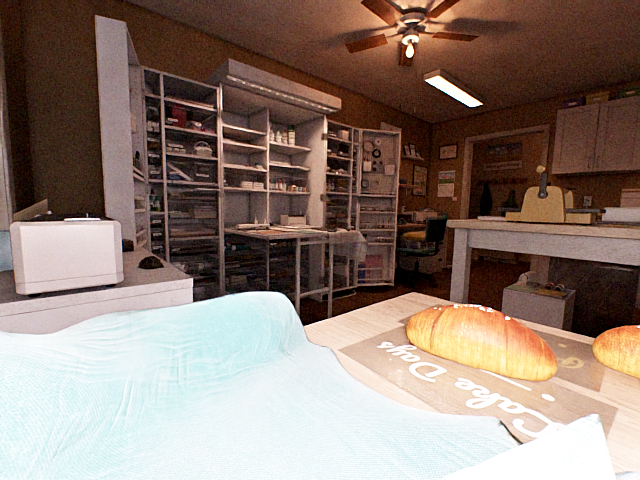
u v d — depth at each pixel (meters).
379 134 3.197
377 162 3.192
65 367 0.136
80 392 0.134
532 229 1.129
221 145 2.119
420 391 0.228
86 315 0.633
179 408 0.174
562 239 1.099
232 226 2.636
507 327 0.248
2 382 0.114
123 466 0.133
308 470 0.139
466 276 1.383
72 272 0.610
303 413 0.179
